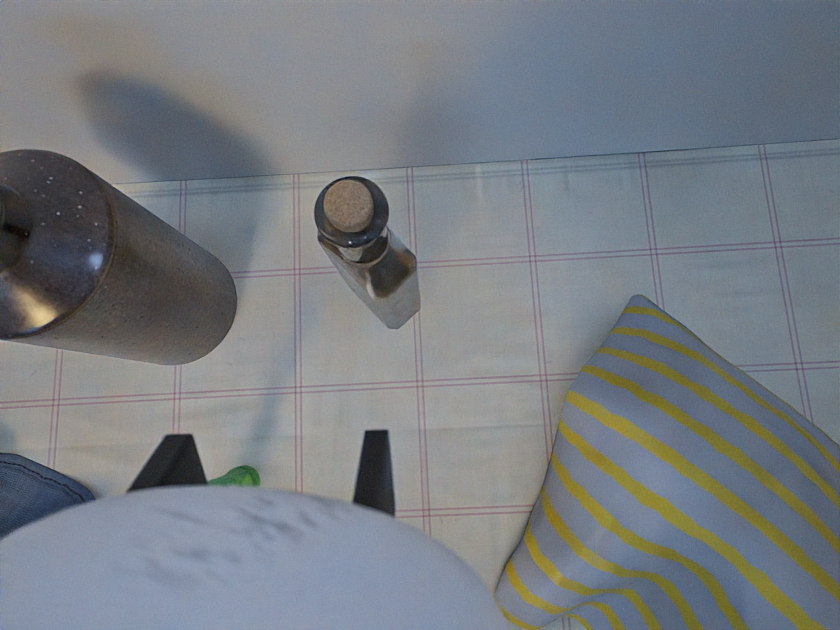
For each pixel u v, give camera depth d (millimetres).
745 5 196
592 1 189
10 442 291
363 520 60
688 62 227
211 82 224
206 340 279
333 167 306
